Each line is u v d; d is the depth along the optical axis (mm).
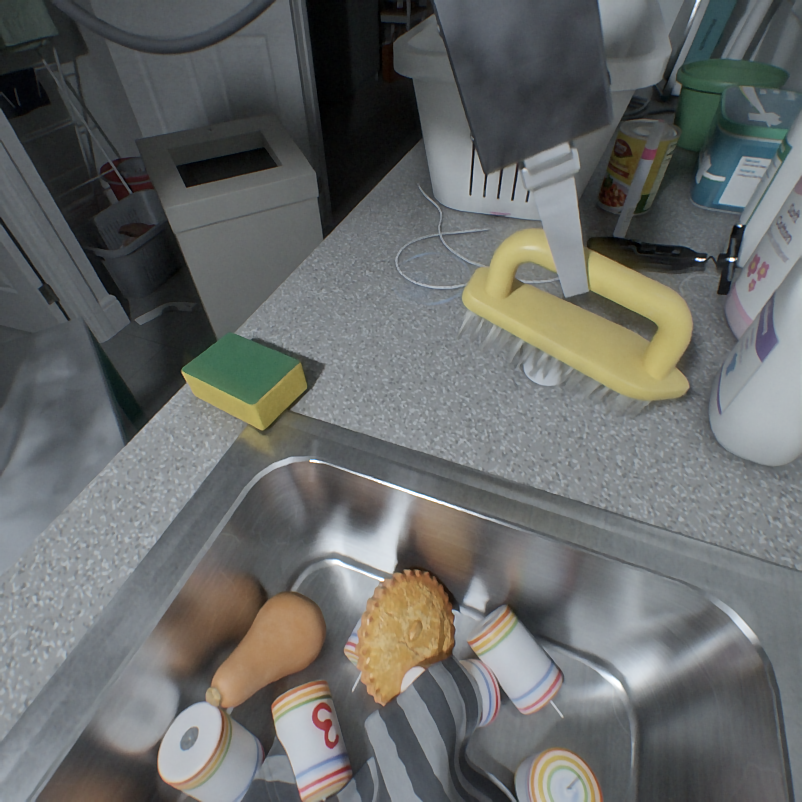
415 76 537
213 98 2056
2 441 526
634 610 352
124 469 388
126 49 1958
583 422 407
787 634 286
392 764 315
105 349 1876
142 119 2162
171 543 338
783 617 293
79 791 274
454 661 380
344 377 454
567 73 187
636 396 291
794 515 342
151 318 2000
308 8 3600
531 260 279
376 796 343
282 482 401
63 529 352
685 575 312
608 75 193
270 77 1974
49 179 2333
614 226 639
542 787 315
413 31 601
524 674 379
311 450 393
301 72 1966
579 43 180
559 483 366
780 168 487
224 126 1293
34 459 508
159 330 1949
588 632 401
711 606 306
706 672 323
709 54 933
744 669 292
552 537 335
